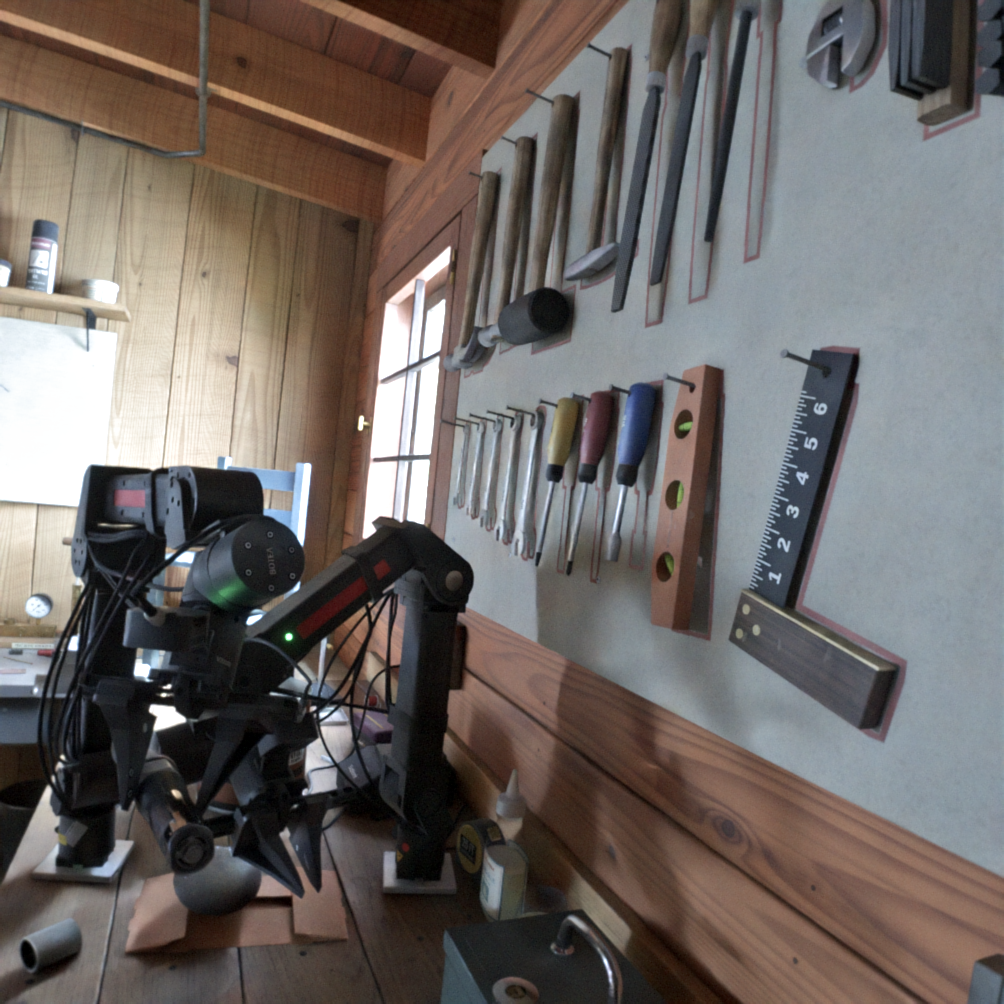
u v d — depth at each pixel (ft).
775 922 1.833
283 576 1.830
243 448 7.261
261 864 2.181
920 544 1.444
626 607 2.421
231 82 5.311
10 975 2.057
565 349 3.003
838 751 1.582
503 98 4.294
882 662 1.480
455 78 5.307
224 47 5.278
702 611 2.059
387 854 3.018
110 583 2.342
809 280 1.783
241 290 7.184
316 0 4.130
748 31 1.935
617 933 2.356
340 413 7.614
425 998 2.195
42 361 6.453
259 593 1.772
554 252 3.182
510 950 2.038
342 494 7.656
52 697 2.375
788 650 1.674
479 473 3.801
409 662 2.829
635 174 2.374
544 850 2.873
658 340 2.380
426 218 5.444
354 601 2.597
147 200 6.816
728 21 2.156
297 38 5.406
